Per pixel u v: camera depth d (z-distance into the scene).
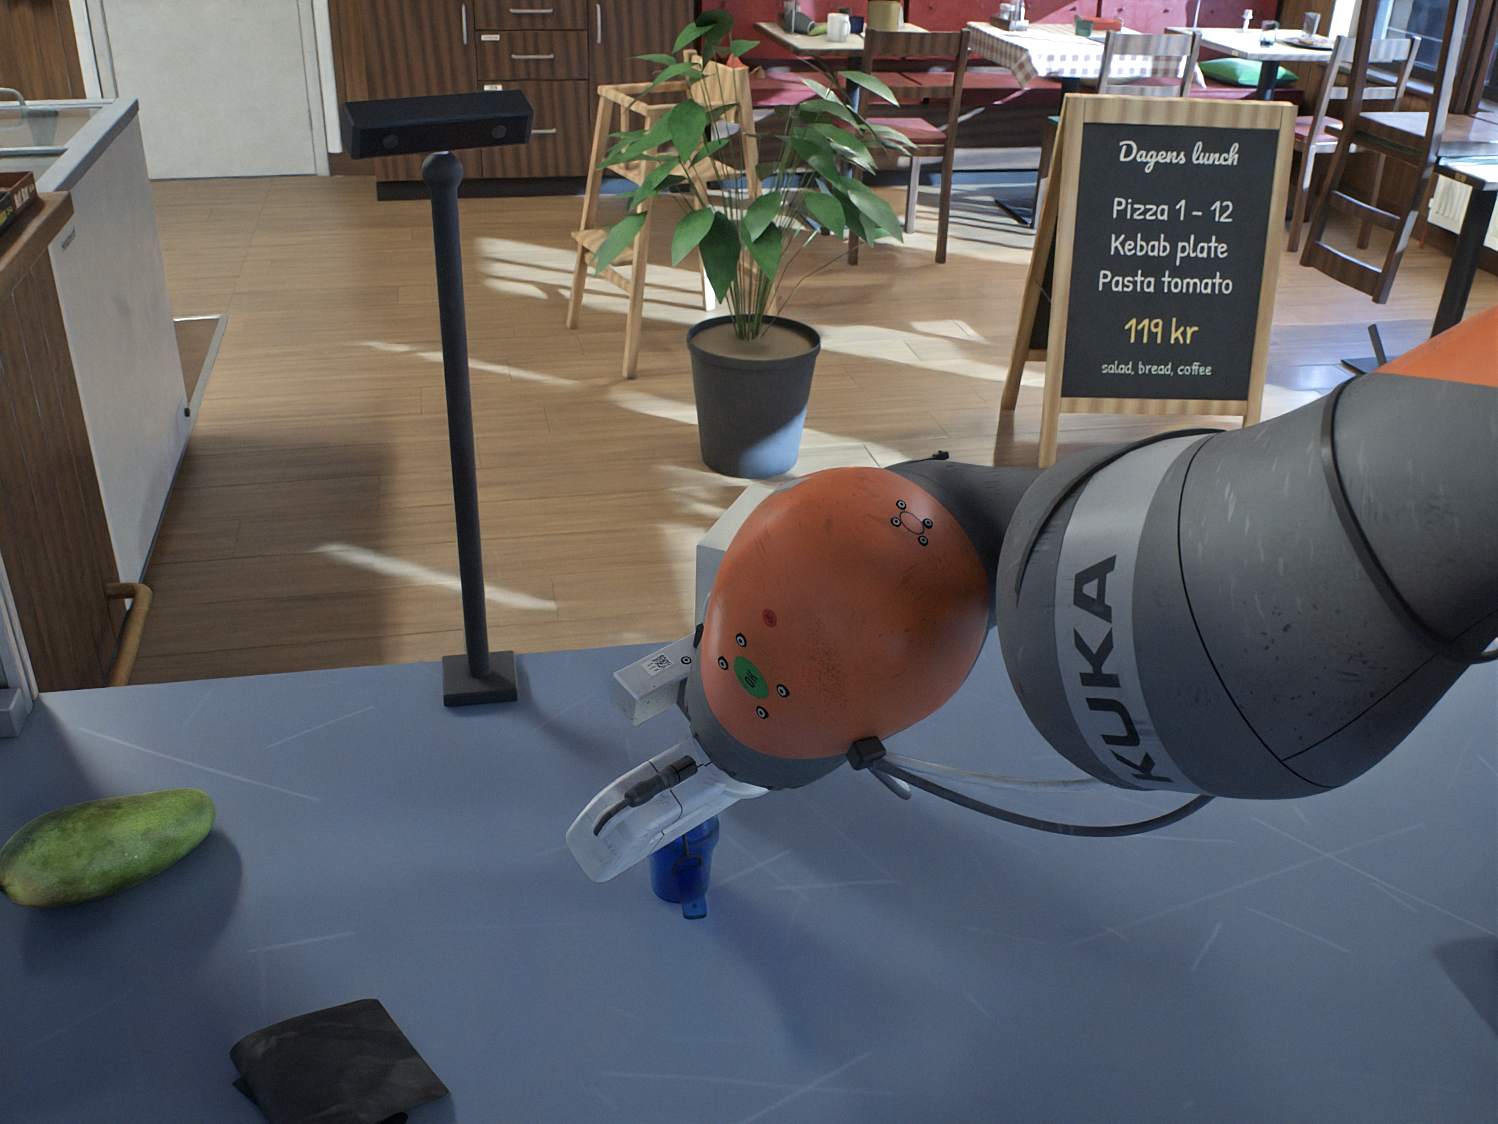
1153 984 0.841
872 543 0.579
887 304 4.690
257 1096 0.728
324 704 1.073
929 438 3.695
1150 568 0.450
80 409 2.378
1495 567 0.387
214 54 5.704
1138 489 0.471
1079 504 0.487
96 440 2.555
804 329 3.468
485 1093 0.754
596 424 3.704
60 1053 0.764
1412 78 5.883
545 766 1.014
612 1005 0.814
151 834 0.870
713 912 0.886
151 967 0.825
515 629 2.778
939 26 6.167
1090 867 0.935
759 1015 0.811
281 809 0.960
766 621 0.595
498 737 1.044
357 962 0.836
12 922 0.852
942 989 0.833
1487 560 0.386
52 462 2.186
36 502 2.086
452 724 1.056
